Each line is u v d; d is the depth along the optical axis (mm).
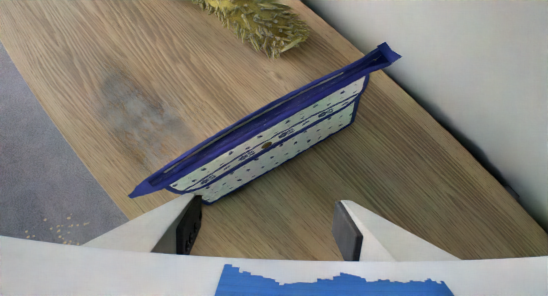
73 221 1204
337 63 458
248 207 423
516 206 419
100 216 1208
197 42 467
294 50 463
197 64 460
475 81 355
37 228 1199
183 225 102
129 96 453
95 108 451
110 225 1201
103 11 480
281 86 453
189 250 110
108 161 436
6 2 491
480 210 419
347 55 460
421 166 431
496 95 344
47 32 476
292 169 432
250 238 416
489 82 338
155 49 466
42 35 475
